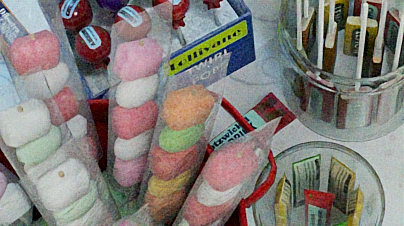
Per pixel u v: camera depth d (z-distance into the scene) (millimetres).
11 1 898
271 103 807
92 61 717
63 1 728
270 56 838
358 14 797
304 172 683
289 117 798
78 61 794
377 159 782
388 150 784
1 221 639
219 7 760
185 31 796
